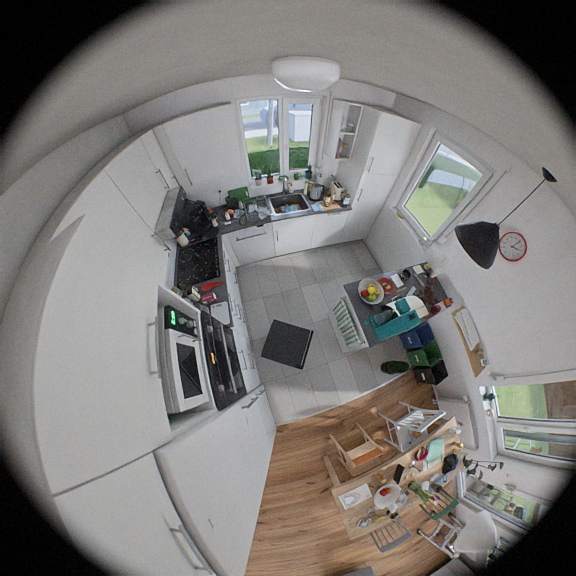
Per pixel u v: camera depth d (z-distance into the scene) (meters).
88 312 0.219
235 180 1.775
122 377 0.269
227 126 0.971
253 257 2.511
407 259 2.066
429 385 1.933
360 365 2.100
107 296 0.285
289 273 2.644
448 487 1.122
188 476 0.274
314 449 1.654
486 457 0.789
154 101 0.628
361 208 2.125
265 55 0.243
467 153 0.767
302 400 1.923
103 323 0.258
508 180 0.519
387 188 1.835
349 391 1.964
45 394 0.078
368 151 1.318
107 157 0.509
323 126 1.373
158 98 0.622
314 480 1.460
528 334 0.626
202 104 0.853
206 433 0.469
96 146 0.447
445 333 1.651
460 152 0.818
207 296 1.422
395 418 1.778
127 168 0.548
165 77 0.223
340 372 2.067
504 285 0.837
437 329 1.780
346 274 2.659
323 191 2.024
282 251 2.589
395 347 2.190
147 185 0.769
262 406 1.452
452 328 1.533
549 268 0.405
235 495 0.391
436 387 1.849
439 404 1.664
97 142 0.442
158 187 0.915
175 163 1.087
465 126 0.596
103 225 0.435
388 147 1.257
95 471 0.092
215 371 0.836
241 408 0.916
